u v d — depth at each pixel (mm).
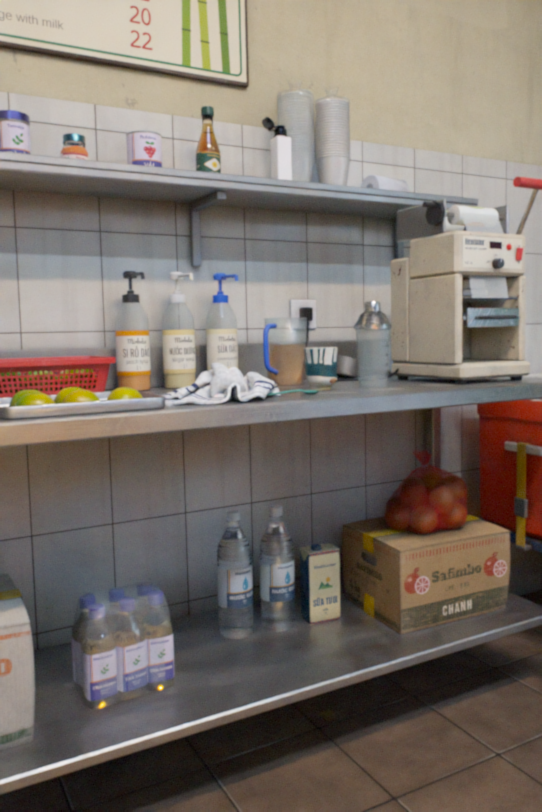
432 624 1754
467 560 1792
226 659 1606
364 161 2080
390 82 2111
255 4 1882
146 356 1687
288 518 2034
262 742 1656
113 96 1717
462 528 1868
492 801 1432
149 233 1779
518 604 1890
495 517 2152
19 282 1637
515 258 1747
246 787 1492
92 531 1759
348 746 1632
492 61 2302
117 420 1195
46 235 1659
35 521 1690
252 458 1964
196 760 1591
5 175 1465
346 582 1943
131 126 1739
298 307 1992
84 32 1658
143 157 1622
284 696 1443
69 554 1735
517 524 2038
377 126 2099
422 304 1772
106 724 1347
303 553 1793
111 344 1751
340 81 2026
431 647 1645
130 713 1385
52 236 1666
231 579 1695
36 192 1642
